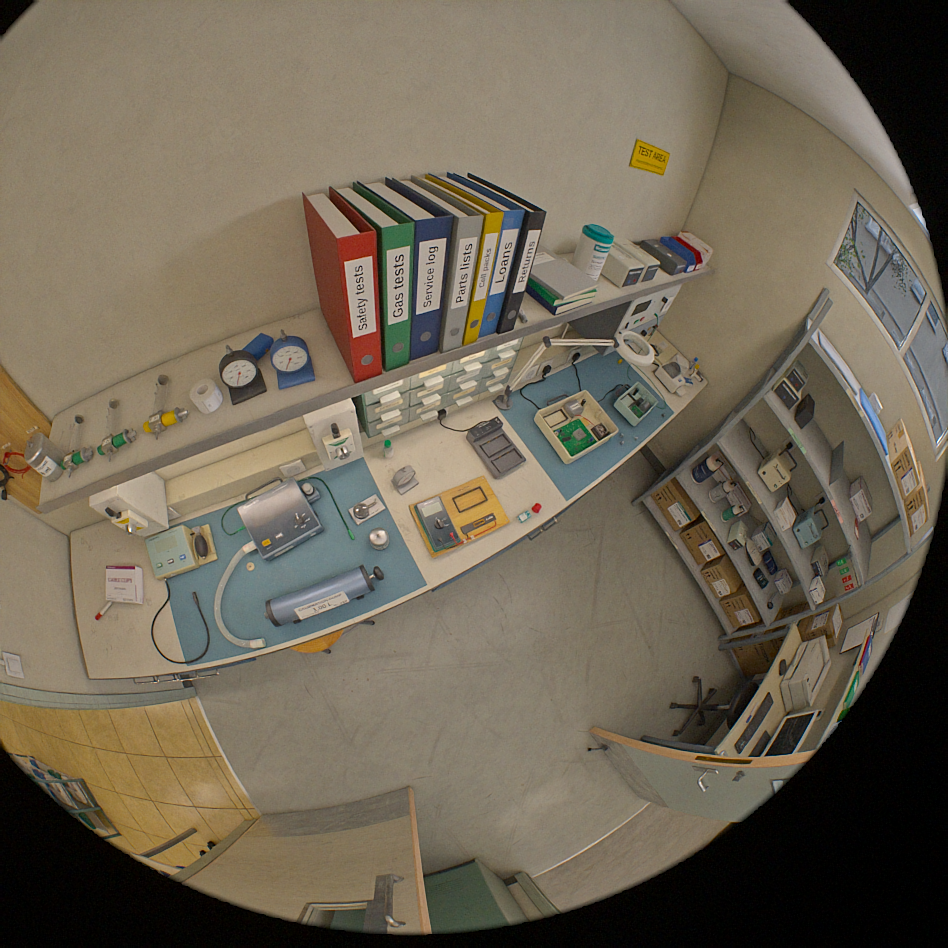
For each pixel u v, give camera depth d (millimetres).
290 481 1038
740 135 733
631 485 2076
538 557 1787
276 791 762
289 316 804
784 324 958
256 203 559
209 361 698
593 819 505
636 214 1116
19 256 297
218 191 500
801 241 694
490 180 757
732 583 1209
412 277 549
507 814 691
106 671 544
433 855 473
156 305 589
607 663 1306
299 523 971
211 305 669
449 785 885
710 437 1585
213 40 268
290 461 1084
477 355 1006
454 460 1225
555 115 652
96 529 902
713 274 1308
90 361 563
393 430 1070
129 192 395
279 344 602
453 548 999
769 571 1033
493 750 1031
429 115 563
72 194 316
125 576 780
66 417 566
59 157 246
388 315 577
